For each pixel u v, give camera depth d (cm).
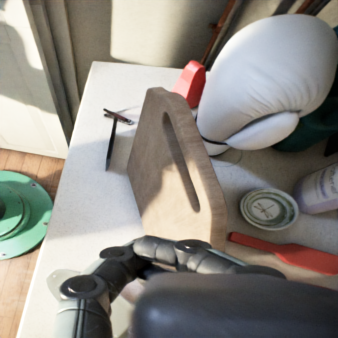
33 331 50.1
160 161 32.3
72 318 11.2
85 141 60.4
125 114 62.0
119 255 15.8
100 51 89.4
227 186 56.7
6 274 138.9
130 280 16.0
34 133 128.2
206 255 13.4
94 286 13.1
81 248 54.0
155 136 32.0
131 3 70.4
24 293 136.1
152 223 45.2
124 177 57.8
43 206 143.1
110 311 13.6
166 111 26.6
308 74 31.2
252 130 36.6
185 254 13.8
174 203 30.9
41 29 76.3
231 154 58.6
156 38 81.0
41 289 52.1
